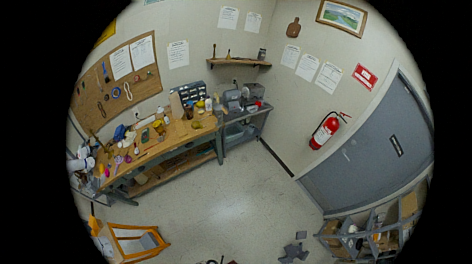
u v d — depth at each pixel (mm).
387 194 342
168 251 597
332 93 713
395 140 293
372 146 551
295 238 1047
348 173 864
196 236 891
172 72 690
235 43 818
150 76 534
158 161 692
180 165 1234
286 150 1561
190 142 822
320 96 831
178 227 890
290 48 785
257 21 650
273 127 1601
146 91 600
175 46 504
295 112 1171
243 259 804
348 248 482
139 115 702
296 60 825
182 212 1039
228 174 1533
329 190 1163
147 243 430
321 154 1074
